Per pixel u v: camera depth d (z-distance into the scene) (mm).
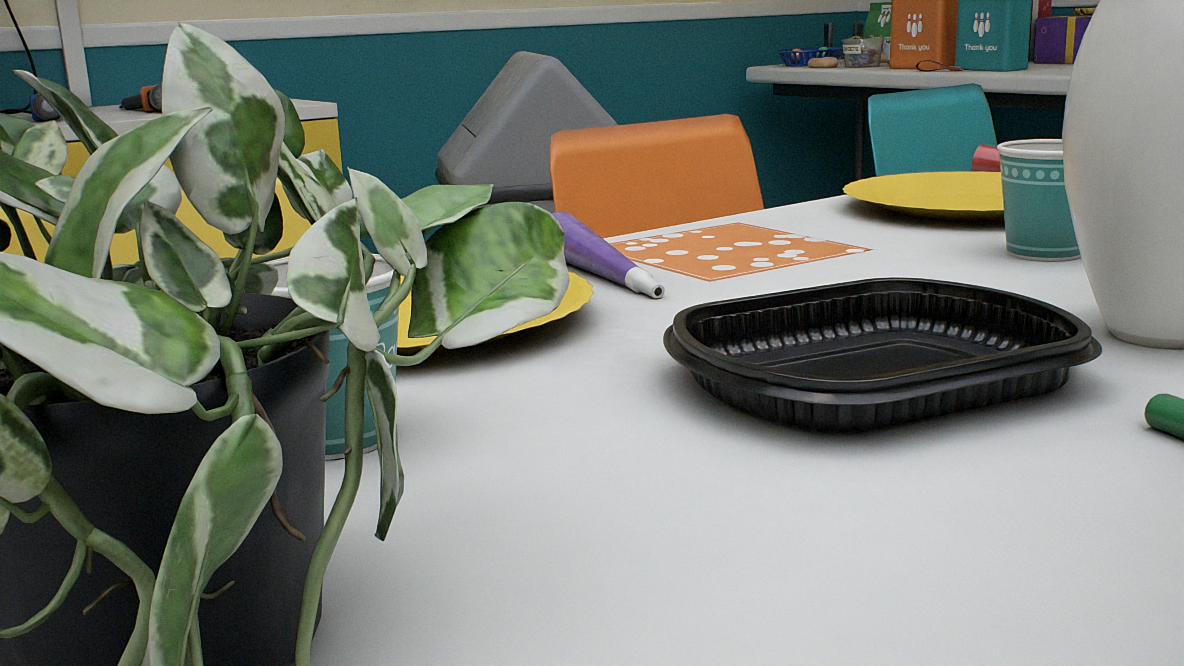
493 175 2093
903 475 489
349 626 384
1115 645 357
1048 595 388
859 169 3415
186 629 284
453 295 379
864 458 508
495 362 665
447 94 3031
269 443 284
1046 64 3137
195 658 302
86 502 302
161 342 284
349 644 373
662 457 517
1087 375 607
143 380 271
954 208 1084
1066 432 530
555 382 626
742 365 540
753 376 536
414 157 3008
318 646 372
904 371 523
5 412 270
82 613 314
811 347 661
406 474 508
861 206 1117
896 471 493
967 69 2990
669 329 637
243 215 326
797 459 510
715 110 3605
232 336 389
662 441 536
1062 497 462
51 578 309
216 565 292
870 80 3146
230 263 424
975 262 869
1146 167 600
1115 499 459
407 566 424
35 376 290
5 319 260
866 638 366
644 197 1445
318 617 374
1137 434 525
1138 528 434
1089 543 423
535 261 395
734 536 439
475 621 384
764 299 663
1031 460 500
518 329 663
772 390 529
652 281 795
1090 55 622
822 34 3825
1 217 1055
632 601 394
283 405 327
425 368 658
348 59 2849
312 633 336
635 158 1441
